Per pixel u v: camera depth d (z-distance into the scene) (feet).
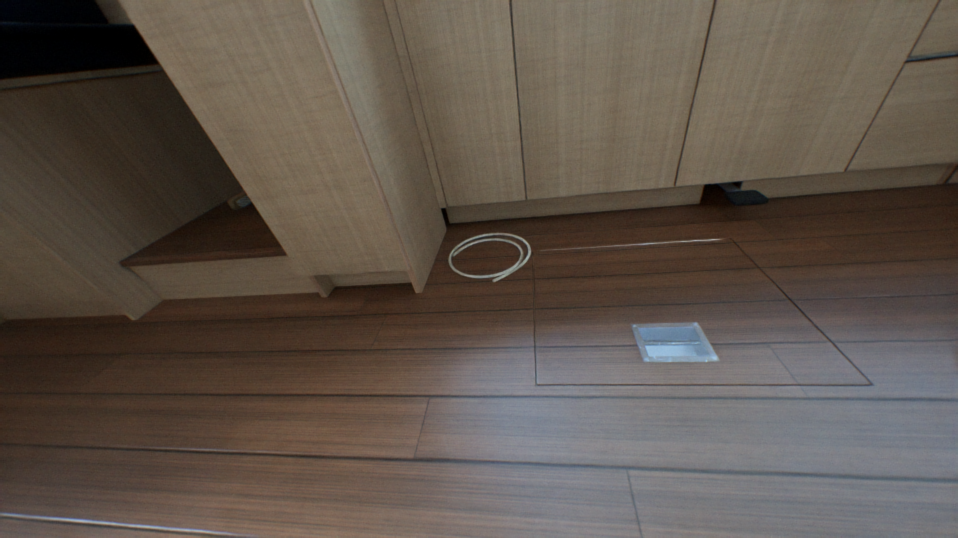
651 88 2.257
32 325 2.860
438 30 2.155
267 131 1.712
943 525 1.065
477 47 2.195
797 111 2.267
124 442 1.758
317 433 1.643
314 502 1.385
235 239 2.640
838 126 2.303
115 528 1.412
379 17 2.028
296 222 2.071
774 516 1.142
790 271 2.101
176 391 2.002
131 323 2.671
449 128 2.548
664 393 1.559
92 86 2.515
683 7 1.975
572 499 1.266
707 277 2.163
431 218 2.782
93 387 2.131
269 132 1.714
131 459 1.670
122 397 2.024
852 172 2.672
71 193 2.366
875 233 2.286
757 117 2.312
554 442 1.447
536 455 1.414
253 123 1.691
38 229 2.200
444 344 2.008
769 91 2.207
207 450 1.651
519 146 2.588
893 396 1.406
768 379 1.543
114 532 1.400
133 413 1.910
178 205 3.067
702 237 2.533
